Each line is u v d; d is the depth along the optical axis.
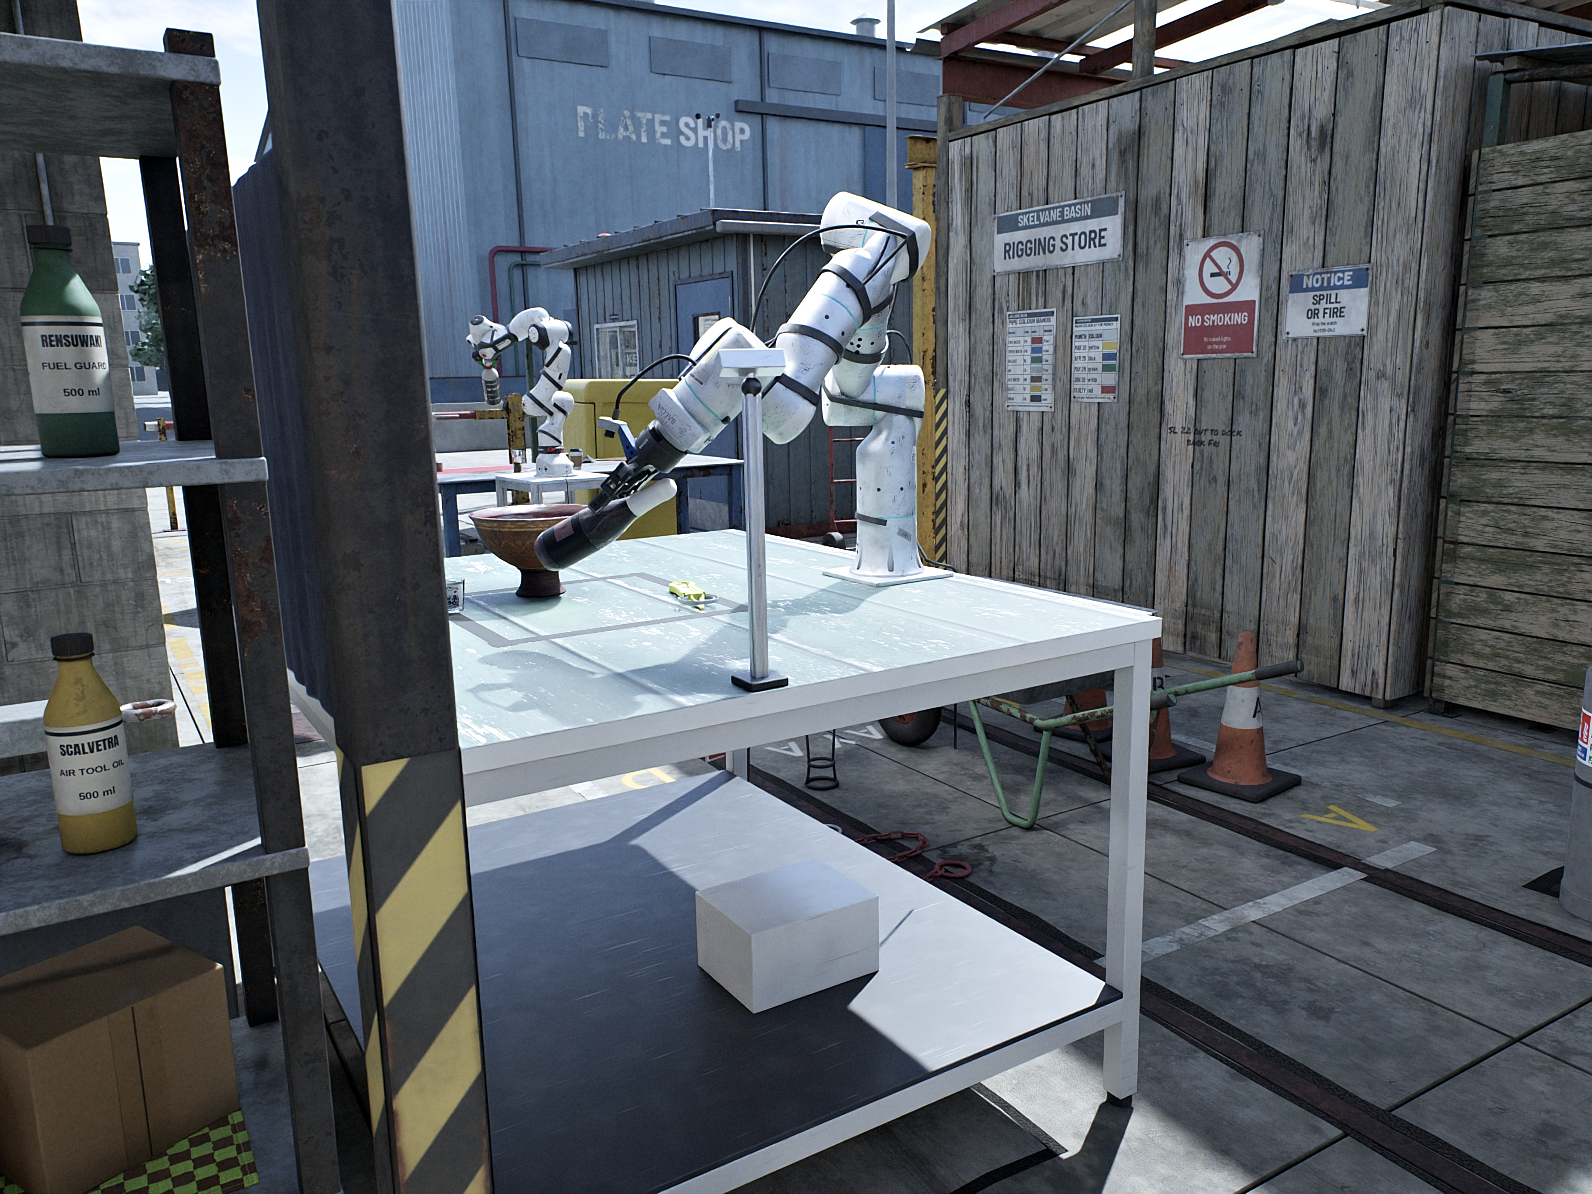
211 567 1.451
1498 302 4.180
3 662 3.838
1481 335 4.240
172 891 1.112
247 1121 1.366
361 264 0.852
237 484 1.088
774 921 2.117
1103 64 6.732
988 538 6.472
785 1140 1.777
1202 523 5.241
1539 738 4.247
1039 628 1.973
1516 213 4.098
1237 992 2.589
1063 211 5.713
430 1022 0.968
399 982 0.949
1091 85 6.883
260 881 1.539
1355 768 3.974
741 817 3.015
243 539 1.098
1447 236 4.321
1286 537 4.891
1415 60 4.227
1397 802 3.664
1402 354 4.387
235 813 1.264
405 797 0.928
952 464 6.657
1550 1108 2.185
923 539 7.523
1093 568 5.837
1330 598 4.755
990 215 6.153
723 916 2.153
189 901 1.914
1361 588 4.636
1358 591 4.649
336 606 0.892
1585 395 3.983
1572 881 2.924
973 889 3.114
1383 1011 2.507
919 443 7.424
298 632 1.692
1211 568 5.230
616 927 2.436
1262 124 4.762
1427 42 4.185
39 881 1.105
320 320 0.843
